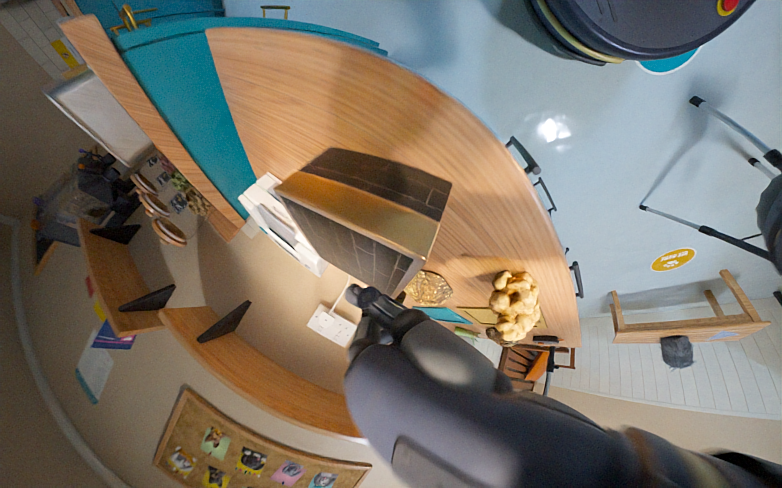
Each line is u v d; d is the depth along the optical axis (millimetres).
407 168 108
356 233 85
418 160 105
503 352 689
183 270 274
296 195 89
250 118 129
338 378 391
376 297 85
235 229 398
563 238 541
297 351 378
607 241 315
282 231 236
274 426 231
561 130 252
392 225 78
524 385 661
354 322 484
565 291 99
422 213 85
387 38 296
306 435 255
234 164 262
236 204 351
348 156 116
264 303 389
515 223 95
